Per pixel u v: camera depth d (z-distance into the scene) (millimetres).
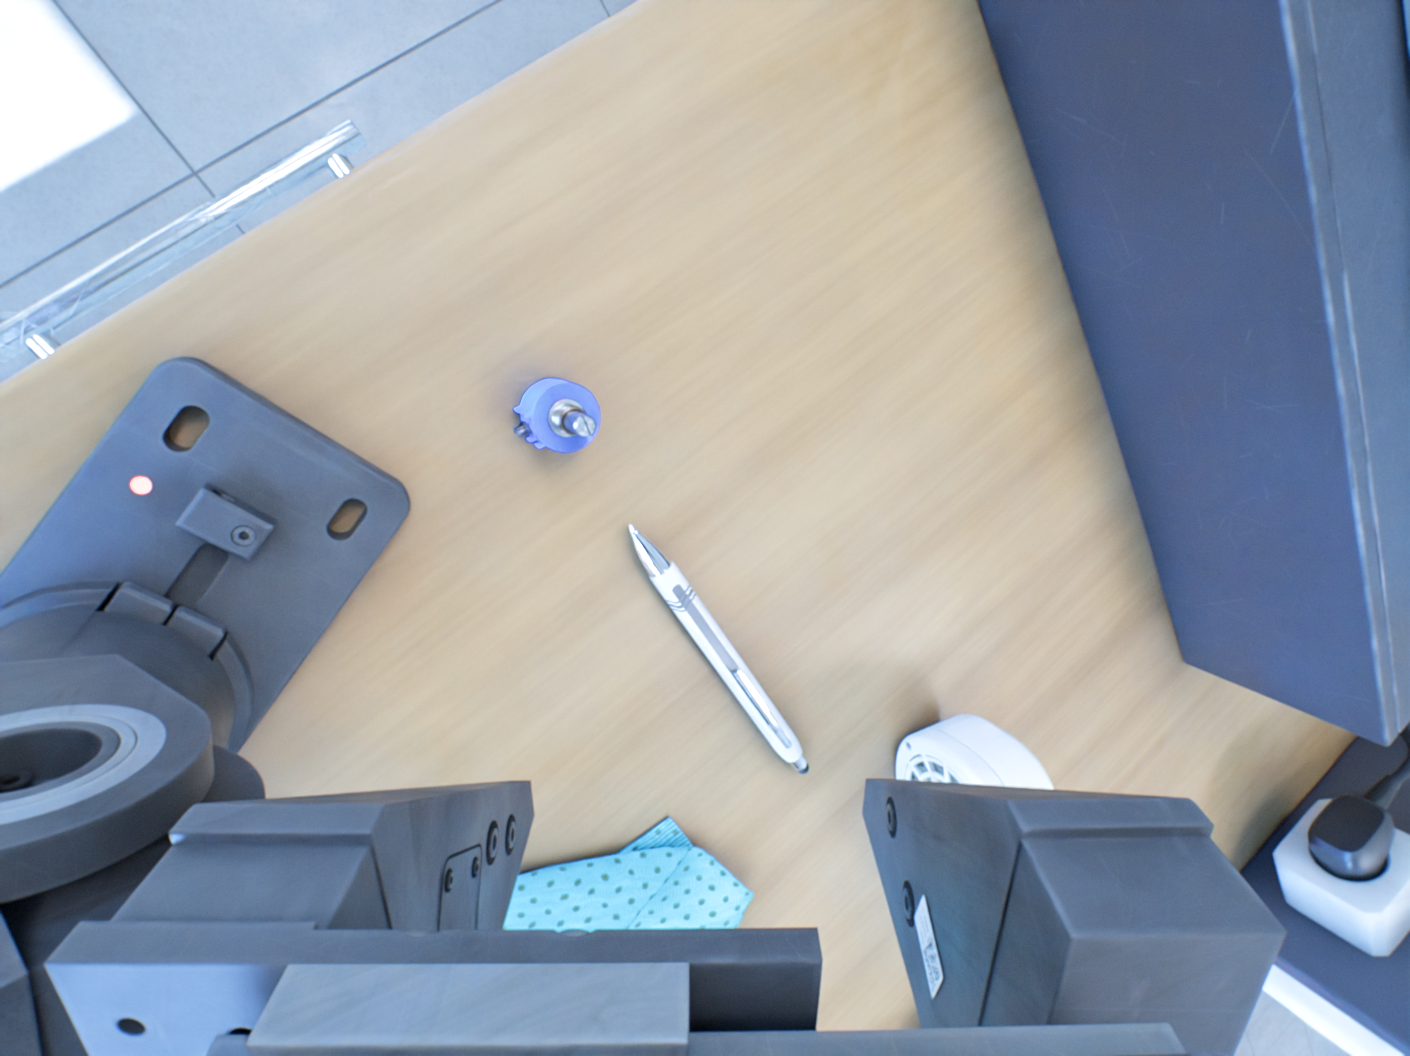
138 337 201
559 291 246
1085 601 399
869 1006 404
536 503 259
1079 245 320
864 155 281
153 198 926
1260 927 84
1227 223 264
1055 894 88
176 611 203
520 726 277
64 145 878
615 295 254
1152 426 353
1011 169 311
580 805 296
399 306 227
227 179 953
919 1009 138
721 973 76
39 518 201
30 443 196
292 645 227
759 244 272
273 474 214
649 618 289
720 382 278
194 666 195
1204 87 241
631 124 243
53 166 878
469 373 240
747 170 263
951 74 288
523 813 174
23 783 120
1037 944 91
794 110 265
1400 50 238
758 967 76
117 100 888
